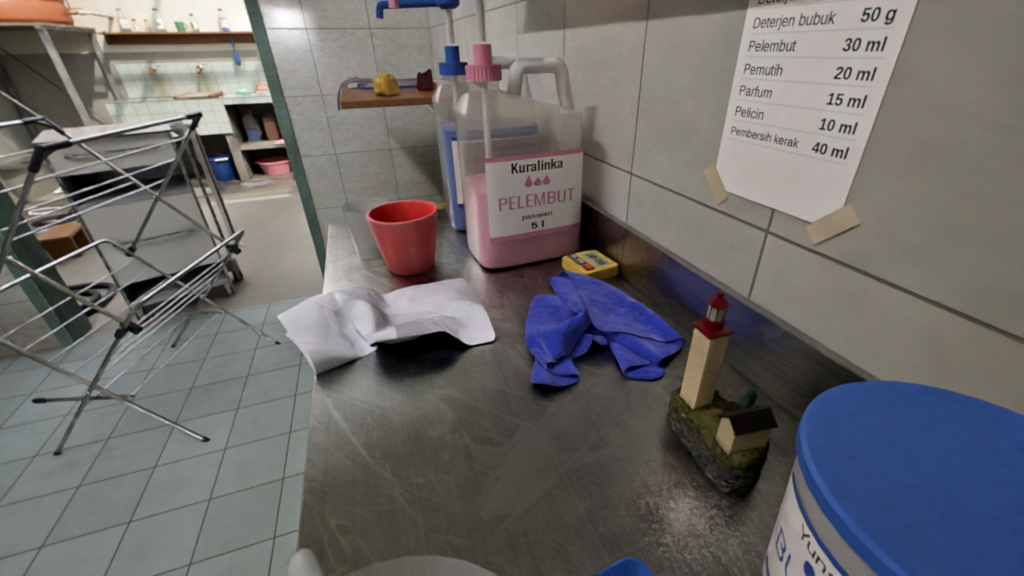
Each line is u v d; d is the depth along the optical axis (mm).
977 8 258
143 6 4033
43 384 1752
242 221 3416
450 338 535
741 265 467
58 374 1806
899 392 254
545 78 851
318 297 522
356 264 726
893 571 170
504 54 1048
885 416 238
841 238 360
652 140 571
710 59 455
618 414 420
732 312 463
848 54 327
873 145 324
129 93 4272
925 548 176
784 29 371
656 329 527
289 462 1397
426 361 496
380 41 1859
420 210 716
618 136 646
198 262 1437
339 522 328
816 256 384
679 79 503
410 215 722
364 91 1282
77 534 1199
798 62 365
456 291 611
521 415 421
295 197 3957
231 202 3858
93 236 1898
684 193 532
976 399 247
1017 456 214
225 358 1881
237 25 4324
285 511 1248
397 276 685
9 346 1246
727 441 326
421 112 2046
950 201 287
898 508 191
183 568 1115
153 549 1159
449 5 697
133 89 4268
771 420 320
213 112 4142
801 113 371
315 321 500
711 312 340
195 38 4244
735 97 432
